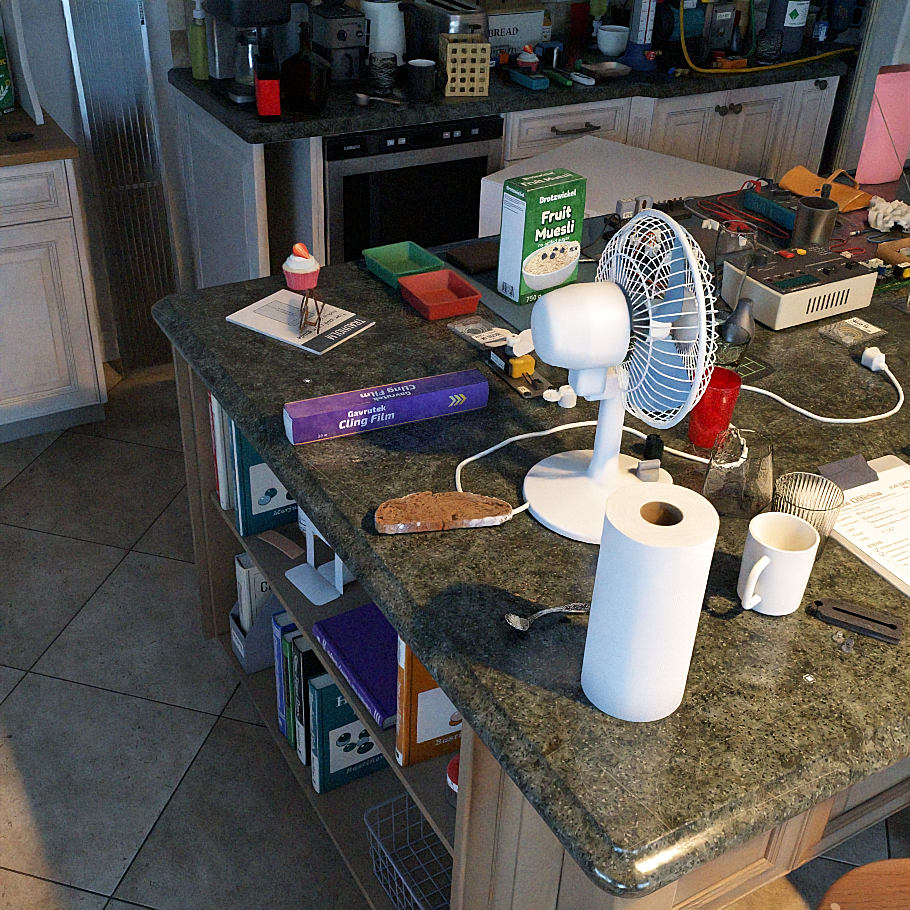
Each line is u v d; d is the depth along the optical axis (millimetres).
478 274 2112
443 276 2040
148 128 3292
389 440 1605
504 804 1406
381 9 3221
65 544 2827
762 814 1084
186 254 3620
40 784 2186
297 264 1998
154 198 3373
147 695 2399
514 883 1496
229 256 3285
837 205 2206
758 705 1188
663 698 1147
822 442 1651
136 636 2553
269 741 2304
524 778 1113
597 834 1046
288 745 2143
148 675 2449
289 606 1917
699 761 1118
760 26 4039
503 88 3271
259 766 2247
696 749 1131
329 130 2942
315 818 2145
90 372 3163
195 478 2185
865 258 2270
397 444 1596
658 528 1061
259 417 1654
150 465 3146
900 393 1777
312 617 1896
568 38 3868
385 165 3111
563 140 3389
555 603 1315
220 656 2509
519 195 1903
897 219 2370
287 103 3043
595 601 1130
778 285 1943
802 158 3889
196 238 3538
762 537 1336
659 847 1037
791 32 3768
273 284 2041
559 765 1106
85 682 2423
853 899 1298
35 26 3062
